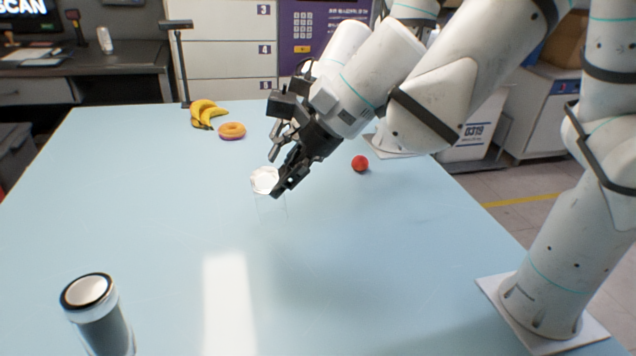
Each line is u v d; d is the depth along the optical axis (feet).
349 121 1.918
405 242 2.931
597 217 1.809
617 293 6.124
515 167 9.564
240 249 2.758
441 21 8.852
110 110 4.714
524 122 8.945
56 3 6.387
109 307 1.709
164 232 2.864
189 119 4.625
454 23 1.416
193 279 2.493
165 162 3.732
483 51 1.344
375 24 3.514
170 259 2.632
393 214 3.229
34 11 6.270
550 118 8.674
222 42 6.048
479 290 2.559
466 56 1.365
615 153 1.653
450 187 3.652
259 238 2.871
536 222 7.634
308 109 2.436
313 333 2.203
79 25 6.253
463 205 3.406
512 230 7.366
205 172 3.619
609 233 1.815
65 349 2.029
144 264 2.579
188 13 5.678
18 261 2.534
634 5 1.499
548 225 2.096
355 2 6.266
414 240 2.958
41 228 2.821
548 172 9.444
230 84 6.478
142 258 2.625
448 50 1.399
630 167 1.578
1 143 4.830
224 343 2.115
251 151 4.028
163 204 3.157
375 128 4.454
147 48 6.481
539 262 2.157
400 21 2.533
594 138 1.813
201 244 2.778
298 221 3.072
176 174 3.559
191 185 3.419
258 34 6.126
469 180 8.884
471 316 2.372
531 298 2.245
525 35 1.316
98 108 4.744
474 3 1.365
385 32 1.760
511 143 9.420
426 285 2.569
